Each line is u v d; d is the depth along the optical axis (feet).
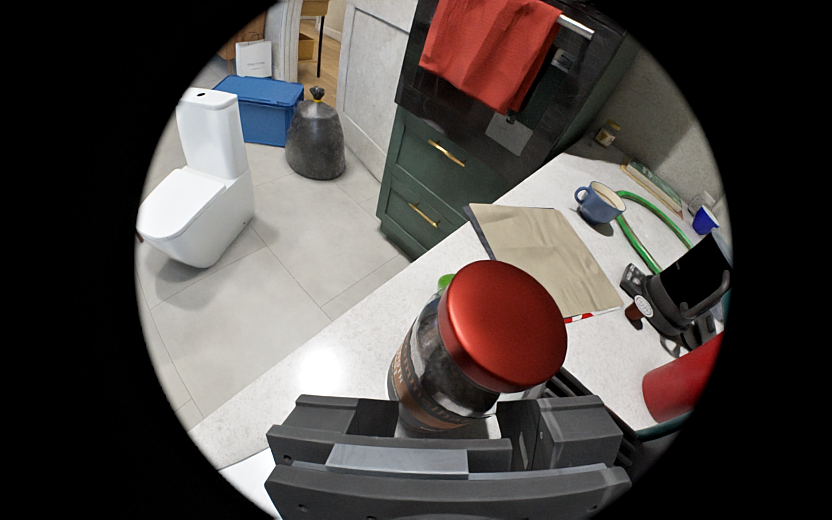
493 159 2.711
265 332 3.365
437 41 2.200
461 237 1.199
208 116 2.690
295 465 0.229
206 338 3.046
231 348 3.094
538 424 0.297
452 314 0.364
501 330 0.373
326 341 0.741
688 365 0.818
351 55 5.104
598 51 1.705
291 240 4.371
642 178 2.742
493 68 2.069
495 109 2.233
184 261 3.079
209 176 3.346
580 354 0.998
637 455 0.676
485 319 0.376
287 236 4.393
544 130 2.266
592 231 1.640
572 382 0.772
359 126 5.851
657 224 2.177
